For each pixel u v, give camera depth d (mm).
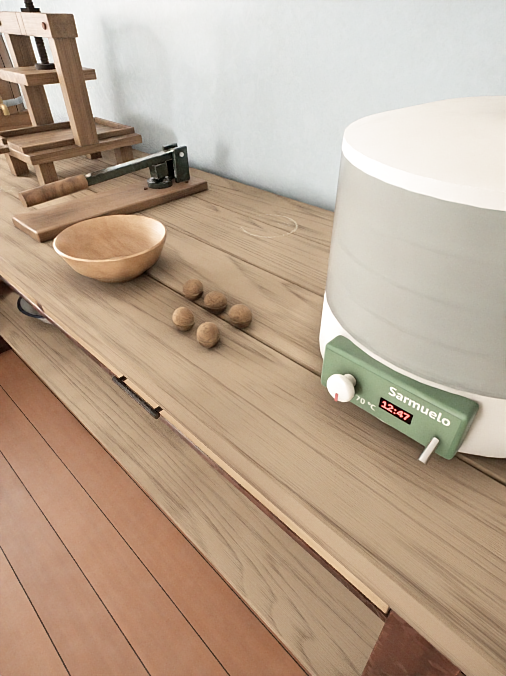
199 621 1016
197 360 542
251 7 890
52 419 1518
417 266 557
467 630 307
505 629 308
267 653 966
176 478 1067
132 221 763
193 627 1007
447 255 581
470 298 494
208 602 1048
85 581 1090
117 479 1321
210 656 963
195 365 534
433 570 339
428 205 811
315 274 715
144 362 540
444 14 666
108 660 961
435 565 342
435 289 510
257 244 809
